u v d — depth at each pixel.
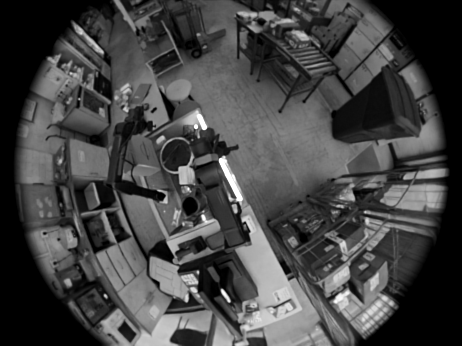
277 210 1.682
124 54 2.188
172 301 1.479
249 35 1.503
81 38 1.002
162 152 0.882
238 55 1.879
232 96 1.872
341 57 1.464
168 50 1.562
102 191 1.453
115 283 0.891
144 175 0.807
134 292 1.026
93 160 1.413
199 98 1.893
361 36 0.896
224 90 1.890
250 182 1.735
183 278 0.658
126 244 1.394
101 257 0.935
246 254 0.796
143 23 1.438
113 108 1.987
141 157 0.690
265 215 1.683
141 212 1.753
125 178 1.820
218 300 0.388
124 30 2.409
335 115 1.662
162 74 1.996
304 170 1.719
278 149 1.762
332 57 1.918
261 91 1.864
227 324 0.330
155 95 0.948
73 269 0.634
